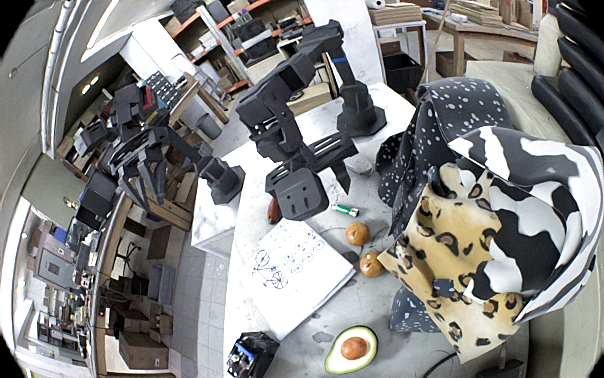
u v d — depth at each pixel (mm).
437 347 190
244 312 343
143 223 2443
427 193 178
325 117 811
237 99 3166
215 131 2535
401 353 210
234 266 410
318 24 857
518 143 83
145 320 1314
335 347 230
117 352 1309
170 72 2113
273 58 1330
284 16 2466
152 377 754
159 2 1222
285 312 305
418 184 232
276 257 364
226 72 3106
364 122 658
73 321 2033
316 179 206
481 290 100
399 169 295
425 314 179
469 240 130
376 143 432
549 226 55
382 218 341
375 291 281
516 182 71
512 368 79
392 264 199
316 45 297
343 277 299
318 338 272
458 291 130
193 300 1340
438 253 142
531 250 69
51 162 1323
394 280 278
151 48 1658
